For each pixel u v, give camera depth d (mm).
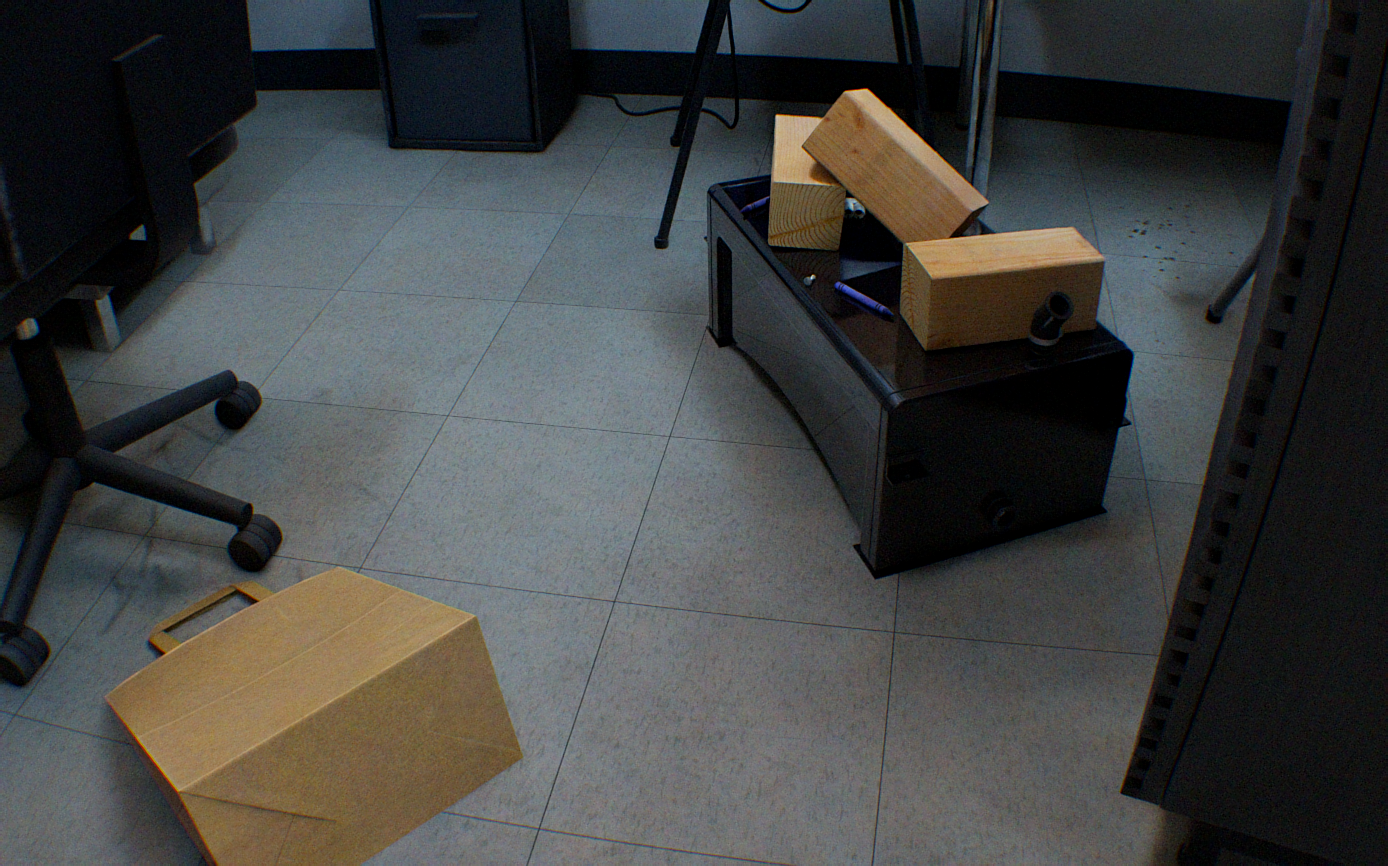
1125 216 2058
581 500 1455
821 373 1398
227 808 931
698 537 1396
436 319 1812
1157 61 2305
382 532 1412
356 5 2556
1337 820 841
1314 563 742
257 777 945
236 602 1315
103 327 1739
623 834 1063
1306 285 653
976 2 2221
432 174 2256
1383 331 641
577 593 1324
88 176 996
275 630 1199
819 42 2429
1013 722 1155
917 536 1323
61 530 1419
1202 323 1760
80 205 994
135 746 1138
